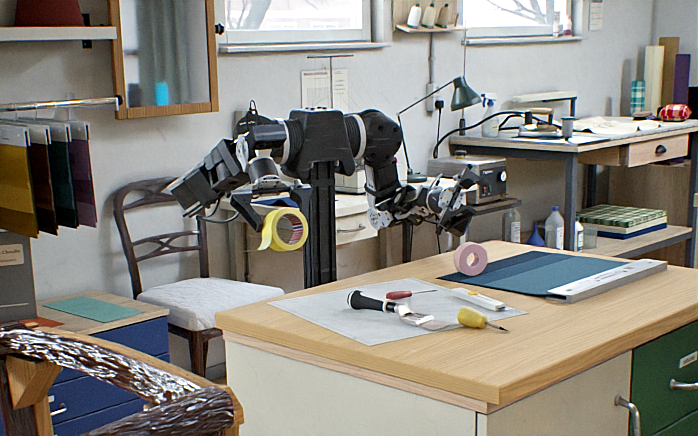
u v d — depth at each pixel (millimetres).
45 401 1380
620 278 2059
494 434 1554
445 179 4678
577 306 1919
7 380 1342
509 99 5608
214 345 4346
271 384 1868
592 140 4872
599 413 1781
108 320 3418
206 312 3620
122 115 3674
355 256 4902
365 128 2382
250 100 4286
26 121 3300
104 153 3817
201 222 4100
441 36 5114
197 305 3654
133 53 3676
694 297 1965
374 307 1883
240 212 1981
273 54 4339
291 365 1819
